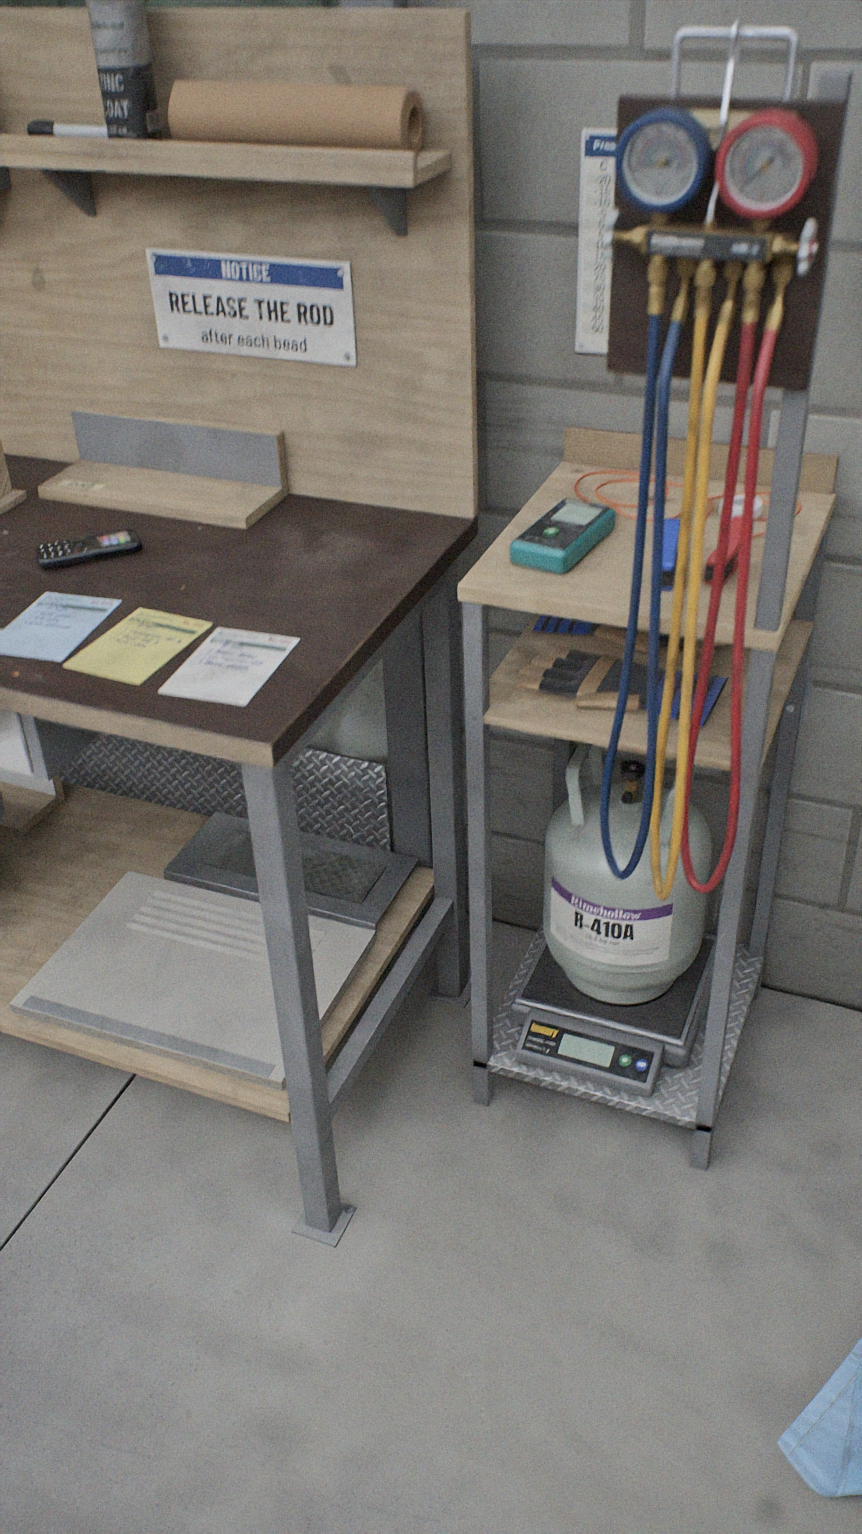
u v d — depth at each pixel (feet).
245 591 5.399
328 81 5.091
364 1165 6.496
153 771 7.976
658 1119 6.666
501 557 5.277
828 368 5.466
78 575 5.572
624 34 5.084
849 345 5.385
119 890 6.960
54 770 5.184
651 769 4.908
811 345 4.081
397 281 5.424
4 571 5.628
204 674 4.857
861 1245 6.035
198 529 5.909
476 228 5.716
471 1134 6.629
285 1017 5.402
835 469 5.597
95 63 5.415
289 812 4.858
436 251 5.292
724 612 4.843
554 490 5.801
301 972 5.249
